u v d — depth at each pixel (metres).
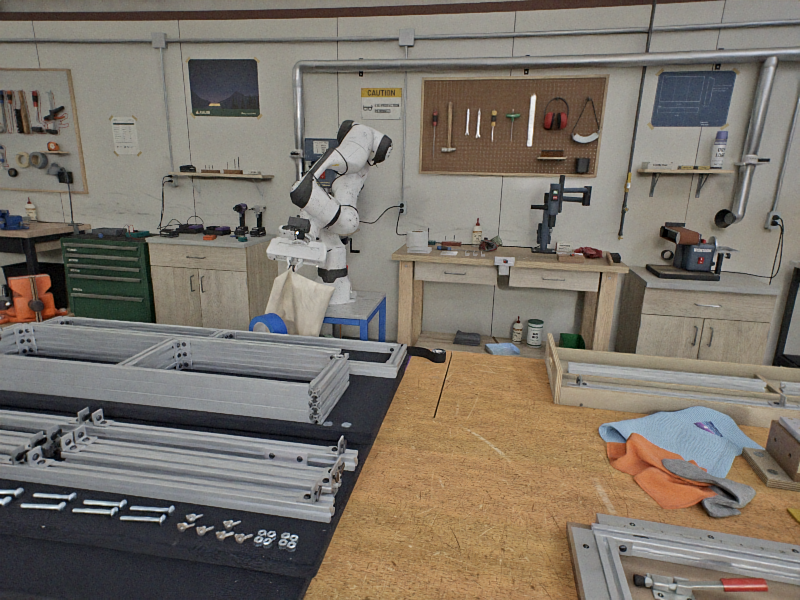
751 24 3.161
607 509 0.874
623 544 0.742
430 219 3.851
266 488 0.785
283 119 3.887
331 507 0.758
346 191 1.993
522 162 3.602
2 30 4.159
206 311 3.816
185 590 0.663
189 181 4.161
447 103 3.606
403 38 3.547
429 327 4.061
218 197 4.145
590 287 3.174
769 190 3.380
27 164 4.330
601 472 0.978
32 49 4.148
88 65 4.089
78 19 4.014
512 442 1.074
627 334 3.494
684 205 3.494
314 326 1.687
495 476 0.955
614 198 3.567
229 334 1.431
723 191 3.430
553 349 1.376
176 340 1.202
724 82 3.283
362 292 2.253
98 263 3.937
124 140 4.183
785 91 3.237
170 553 0.710
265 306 4.011
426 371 1.432
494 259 3.214
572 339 3.650
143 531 0.730
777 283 3.503
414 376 1.396
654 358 1.459
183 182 4.173
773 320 3.563
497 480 0.943
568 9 3.351
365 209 3.930
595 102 3.425
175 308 3.862
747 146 3.262
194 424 1.012
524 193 3.674
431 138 3.683
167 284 3.825
